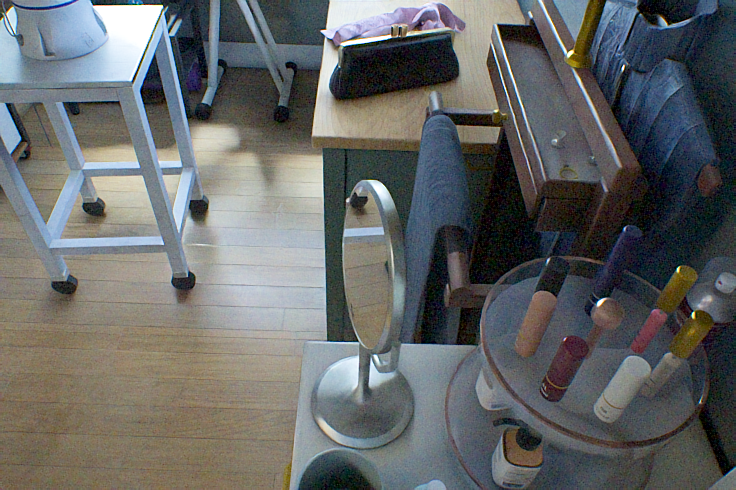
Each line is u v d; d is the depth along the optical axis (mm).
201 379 1524
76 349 1569
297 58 2632
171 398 1481
